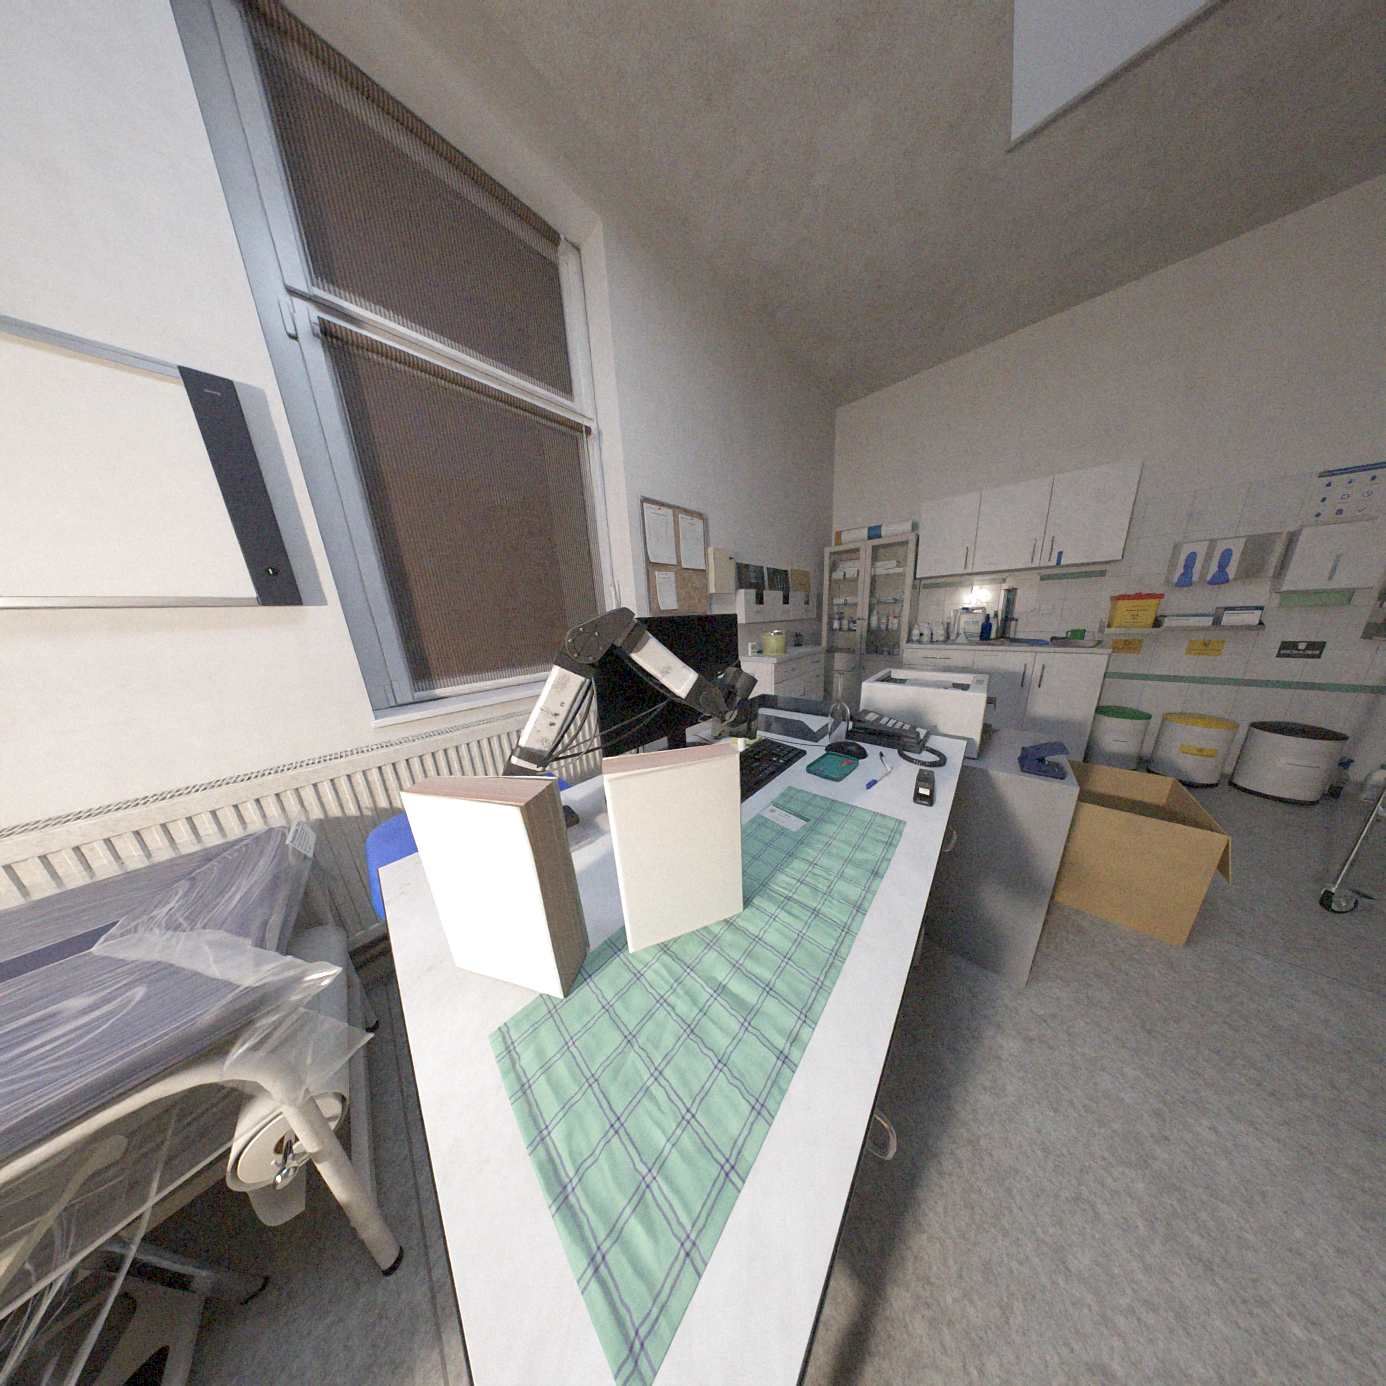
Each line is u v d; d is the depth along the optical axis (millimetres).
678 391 1781
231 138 813
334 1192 523
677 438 1819
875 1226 626
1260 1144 687
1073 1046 871
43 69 573
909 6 1033
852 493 3317
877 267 1877
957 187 1513
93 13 596
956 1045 892
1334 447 1699
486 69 1027
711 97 1213
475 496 1292
